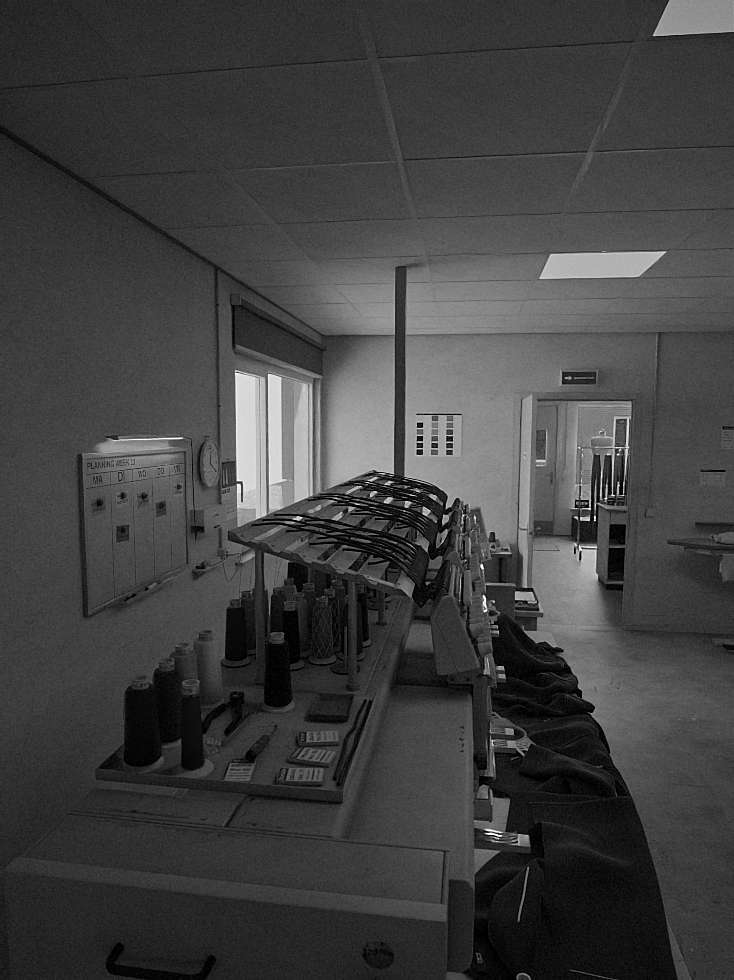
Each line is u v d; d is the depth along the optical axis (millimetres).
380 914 629
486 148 2029
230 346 3852
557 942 1280
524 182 2307
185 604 3302
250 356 4304
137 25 1404
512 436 6078
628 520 6043
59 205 2217
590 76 1602
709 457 5853
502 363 6028
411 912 632
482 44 1472
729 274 3622
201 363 3440
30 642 2117
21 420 2055
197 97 1719
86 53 1511
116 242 2584
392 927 628
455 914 742
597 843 1586
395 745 1056
